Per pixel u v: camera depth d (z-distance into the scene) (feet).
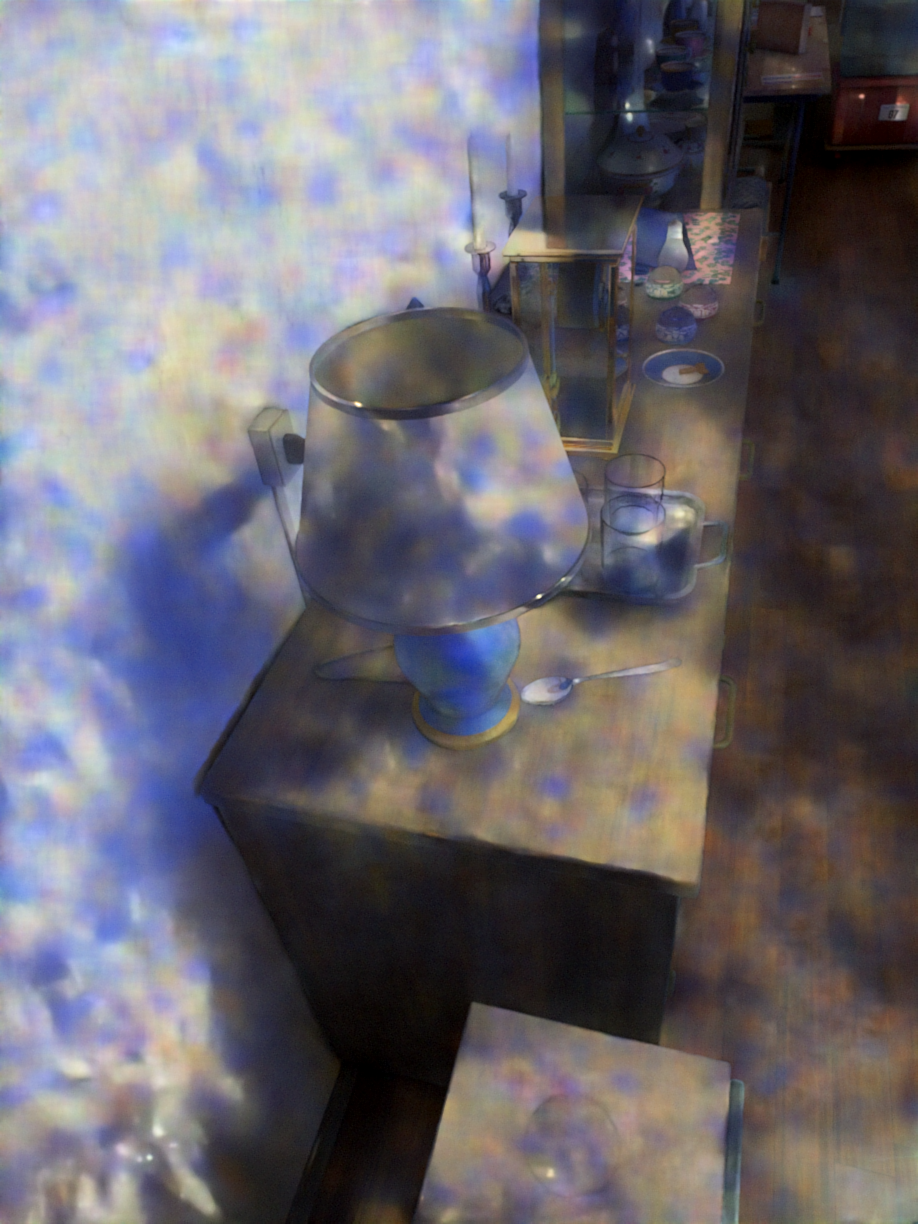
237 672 3.297
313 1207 4.670
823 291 12.093
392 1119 4.948
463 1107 2.317
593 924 3.033
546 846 2.754
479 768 3.000
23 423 2.150
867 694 6.860
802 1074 4.922
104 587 2.511
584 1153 2.213
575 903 2.971
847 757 6.447
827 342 11.032
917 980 5.238
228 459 3.063
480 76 5.248
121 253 2.416
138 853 2.823
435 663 2.793
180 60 2.561
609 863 2.691
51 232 2.165
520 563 2.323
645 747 3.000
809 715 6.762
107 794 2.635
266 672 3.520
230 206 2.894
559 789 2.907
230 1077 3.633
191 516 2.887
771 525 8.489
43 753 2.352
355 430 2.147
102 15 2.244
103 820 2.631
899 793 6.184
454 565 2.262
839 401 10.001
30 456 2.185
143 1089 3.013
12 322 2.081
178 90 2.569
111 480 2.486
